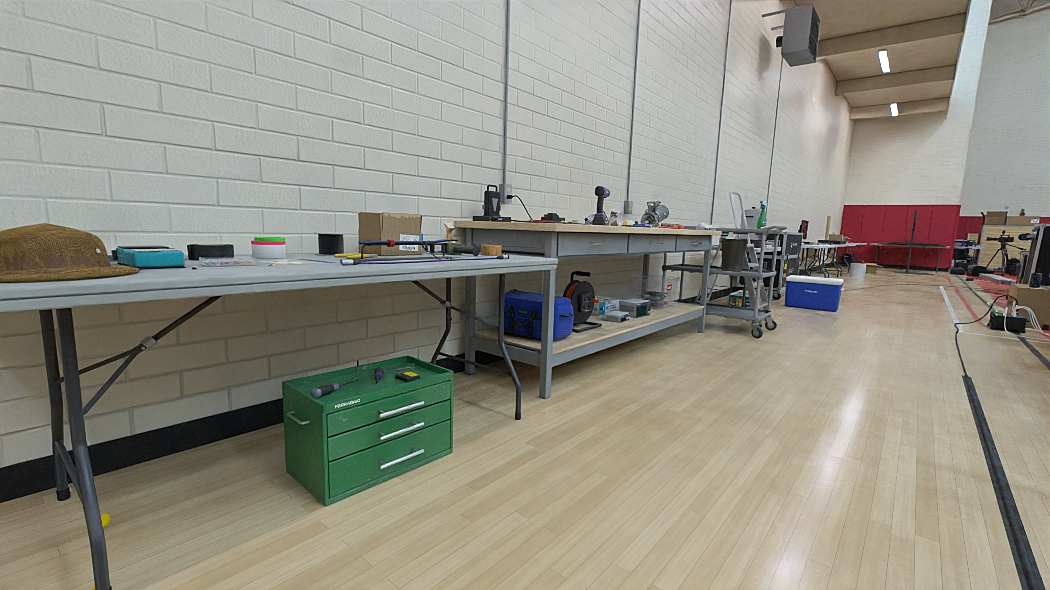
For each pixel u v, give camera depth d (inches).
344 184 84.50
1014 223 560.10
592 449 74.65
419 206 97.57
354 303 88.80
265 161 74.06
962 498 64.09
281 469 65.52
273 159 74.92
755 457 73.84
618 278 166.64
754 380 112.84
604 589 45.69
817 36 258.77
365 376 69.07
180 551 48.87
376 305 92.50
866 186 581.99
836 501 62.31
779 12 249.79
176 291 41.16
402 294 96.91
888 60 359.34
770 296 171.22
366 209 88.41
